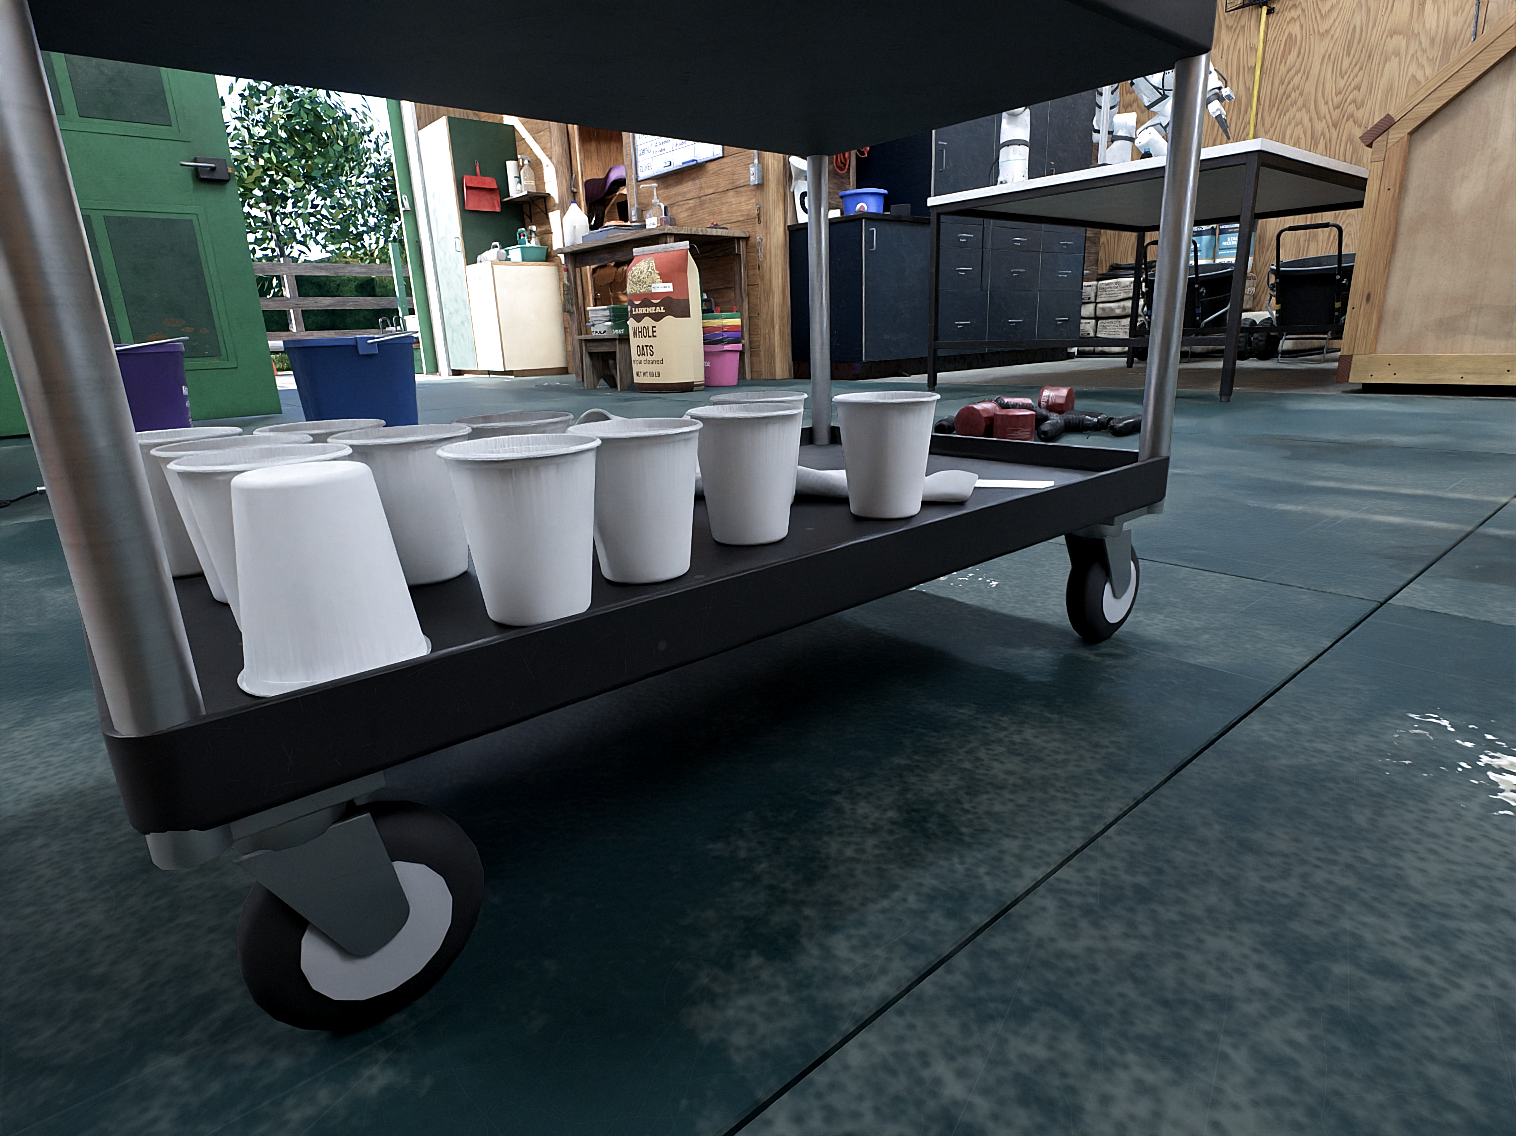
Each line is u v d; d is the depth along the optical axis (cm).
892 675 71.2
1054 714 63.1
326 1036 36.2
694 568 50.9
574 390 471.7
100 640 25.7
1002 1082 32.7
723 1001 37.2
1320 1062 33.1
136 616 25.8
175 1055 35.5
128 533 25.3
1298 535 110.5
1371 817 48.8
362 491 34.9
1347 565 96.8
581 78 62.7
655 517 46.3
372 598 35.1
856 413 59.1
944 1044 34.5
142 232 324.6
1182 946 39.4
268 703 28.6
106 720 27.6
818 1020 36.0
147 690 26.4
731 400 63.0
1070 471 78.4
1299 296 457.2
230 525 38.6
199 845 28.2
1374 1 532.1
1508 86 246.5
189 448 48.1
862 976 38.4
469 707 33.5
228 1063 35.0
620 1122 31.7
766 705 66.4
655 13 50.5
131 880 47.4
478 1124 31.8
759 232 482.1
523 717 35.3
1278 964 38.1
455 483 39.6
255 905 32.6
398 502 46.8
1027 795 52.5
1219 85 328.7
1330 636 76.1
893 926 41.5
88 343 23.9
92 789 57.5
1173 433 210.0
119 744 26.7
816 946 40.3
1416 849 45.8
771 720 63.9
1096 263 699.9
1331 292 446.7
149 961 41.0
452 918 37.4
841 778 55.3
